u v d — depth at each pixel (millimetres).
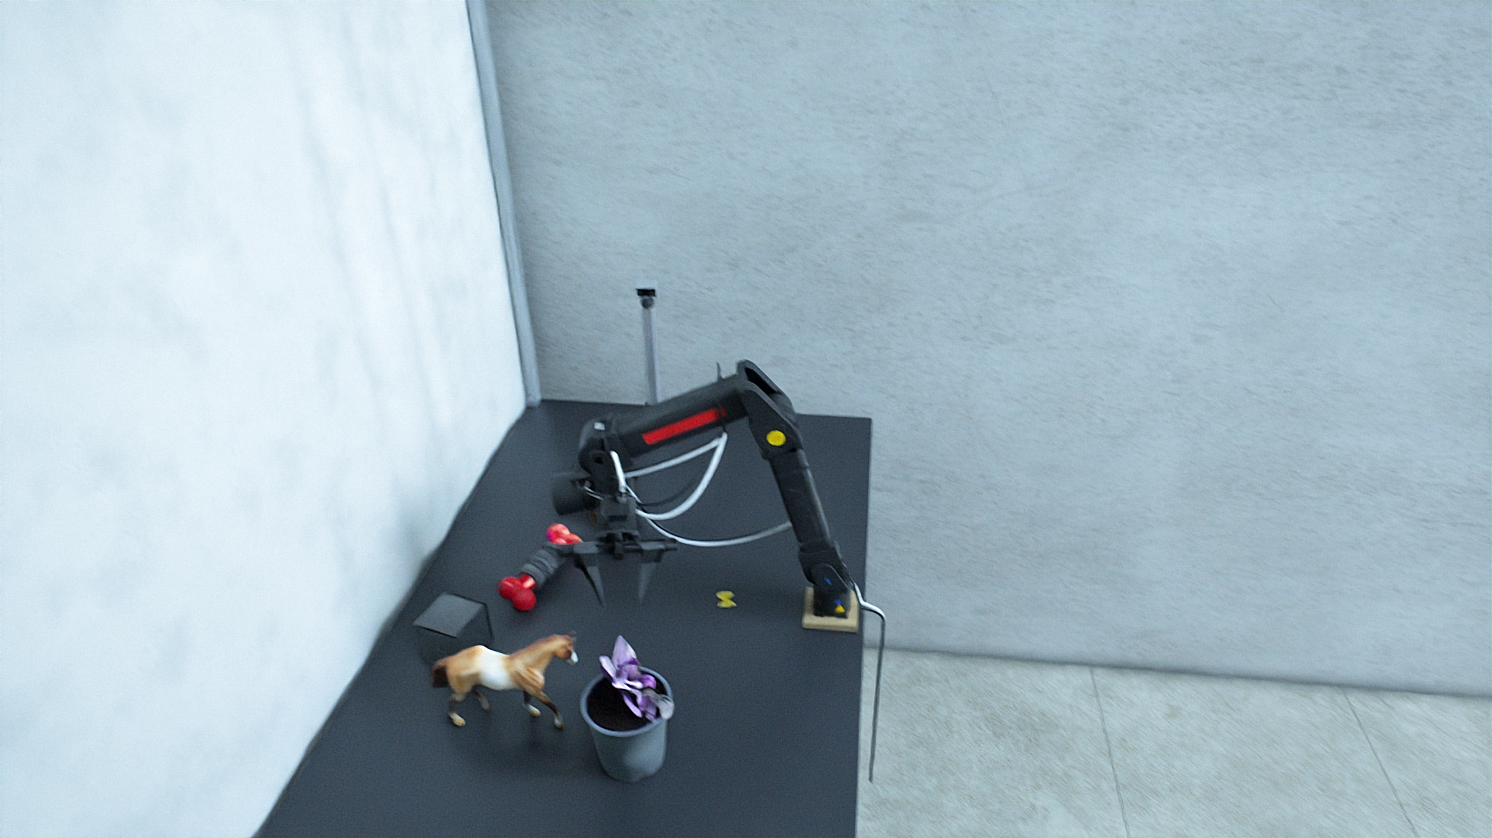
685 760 1343
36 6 861
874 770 2196
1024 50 1723
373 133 1448
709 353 2125
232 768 1196
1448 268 1831
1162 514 2199
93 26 925
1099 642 2420
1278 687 2394
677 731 1386
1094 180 1827
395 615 2241
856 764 1335
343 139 1364
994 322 2003
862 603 1569
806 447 2006
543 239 2031
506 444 2026
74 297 917
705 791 1300
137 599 1025
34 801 910
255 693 1237
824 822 1259
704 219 1964
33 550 891
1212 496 2157
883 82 1781
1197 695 2374
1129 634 2395
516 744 1369
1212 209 1828
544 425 2088
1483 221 1778
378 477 1517
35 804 911
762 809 1276
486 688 1457
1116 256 1898
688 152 1895
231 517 1173
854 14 1726
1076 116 1770
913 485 2242
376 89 1449
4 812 874
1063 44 1709
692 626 1565
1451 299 1861
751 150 1878
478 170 1832
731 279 2026
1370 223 1805
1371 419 2012
